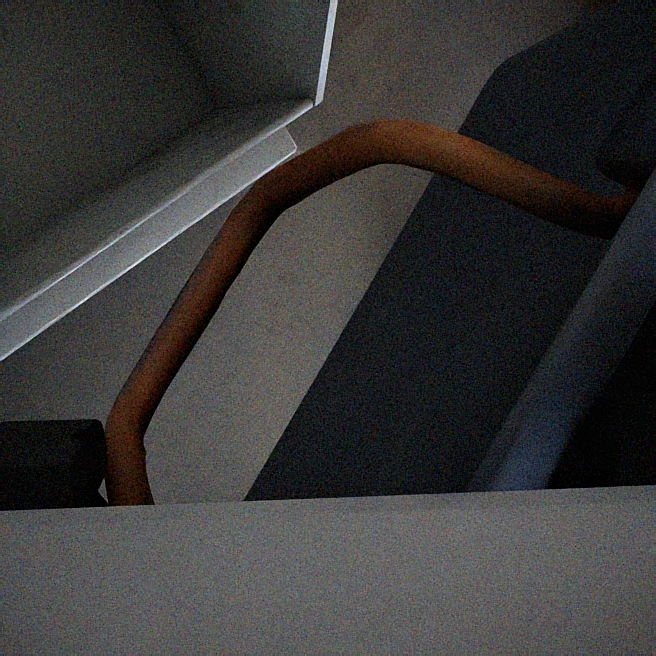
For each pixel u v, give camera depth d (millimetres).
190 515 76
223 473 403
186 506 79
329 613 63
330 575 67
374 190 434
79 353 379
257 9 350
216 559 69
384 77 436
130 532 73
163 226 333
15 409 368
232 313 405
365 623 62
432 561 68
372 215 433
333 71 426
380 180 435
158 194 338
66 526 74
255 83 374
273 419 412
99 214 349
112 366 384
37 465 113
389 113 437
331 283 424
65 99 373
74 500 114
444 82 449
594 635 60
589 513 73
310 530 72
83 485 118
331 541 71
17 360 369
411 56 442
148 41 387
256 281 410
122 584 67
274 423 412
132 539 72
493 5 461
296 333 417
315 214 421
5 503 113
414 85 443
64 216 366
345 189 428
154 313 391
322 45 337
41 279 318
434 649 59
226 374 404
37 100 369
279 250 414
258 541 71
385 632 61
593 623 61
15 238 365
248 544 71
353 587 65
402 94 440
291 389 416
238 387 406
